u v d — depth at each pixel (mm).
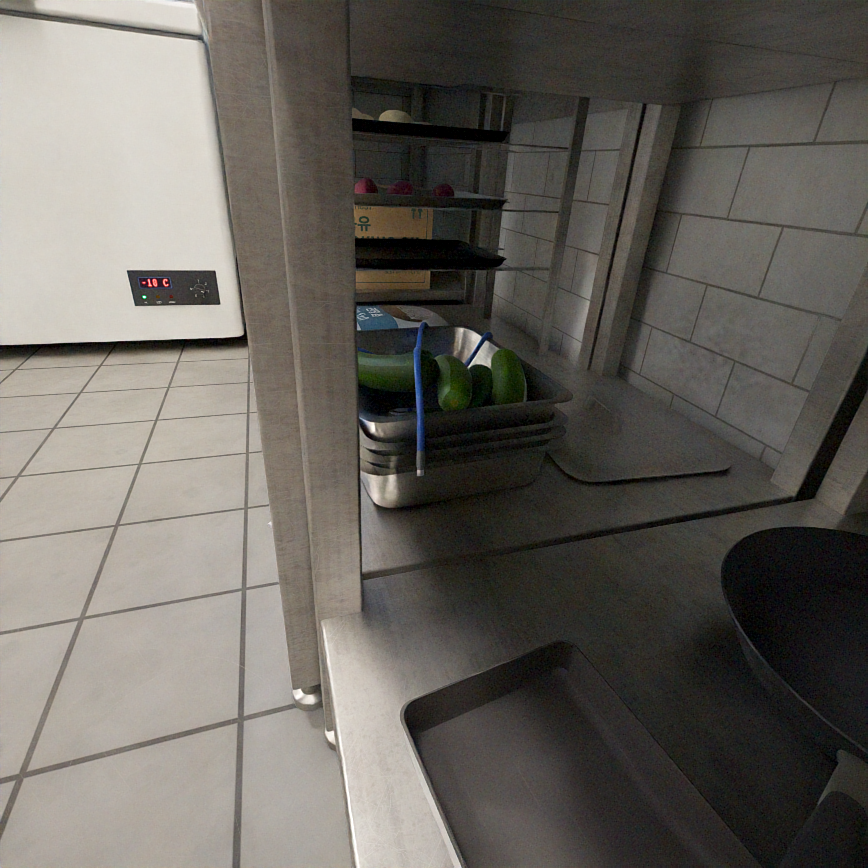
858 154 619
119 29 1200
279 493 426
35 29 1151
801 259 694
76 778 497
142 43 1213
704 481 686
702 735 360
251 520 860
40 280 1367
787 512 613
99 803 479
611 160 1040
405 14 403
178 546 794
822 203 663
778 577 496
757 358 771
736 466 727
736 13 279
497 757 335
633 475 679
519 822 302
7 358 1450
